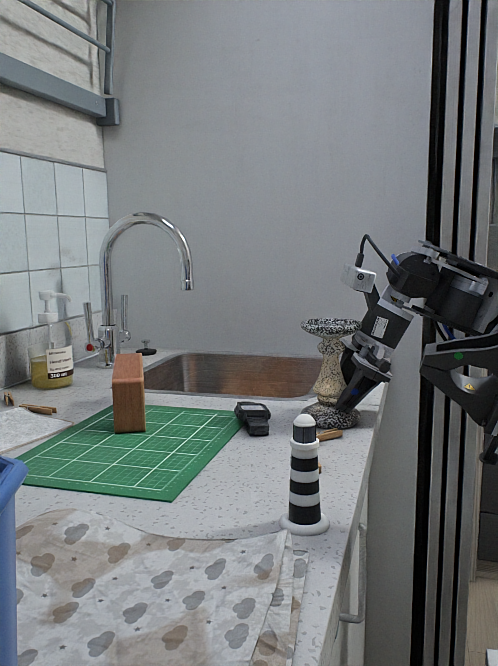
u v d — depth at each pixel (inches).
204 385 51.72
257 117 48.27
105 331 45.57
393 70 44.87
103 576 16.98
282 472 25.12
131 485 23.78
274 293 50.28
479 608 73.65
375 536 51.33
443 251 29.97
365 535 28.91
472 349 19.07
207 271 51.63
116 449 27.88
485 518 77.90
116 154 52.20
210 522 20.79
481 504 77.78
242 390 50.81
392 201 46.43
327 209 47.92
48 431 30.61
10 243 40.60
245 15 47.22
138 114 51.04
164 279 52.88
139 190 52.15
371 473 50.50
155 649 13.97
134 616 15.25
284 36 46.65
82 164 48.79
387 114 45.49
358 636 45.84
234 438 29.46
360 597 29.48
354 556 40.07
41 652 13.95
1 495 6.57
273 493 23.07
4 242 40.01
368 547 51.67
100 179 51.69
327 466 25.71
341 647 33.94
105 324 45.87
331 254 48.42
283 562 17.33
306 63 46.53
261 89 47.81
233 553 17.94
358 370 29.58
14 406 35.70
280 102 47.57
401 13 44.08
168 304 53.17
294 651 14.26
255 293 50.75
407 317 29.97
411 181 45.80
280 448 27.98
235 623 14.72
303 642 14.57
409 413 48.77
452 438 46.35
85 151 49.82
